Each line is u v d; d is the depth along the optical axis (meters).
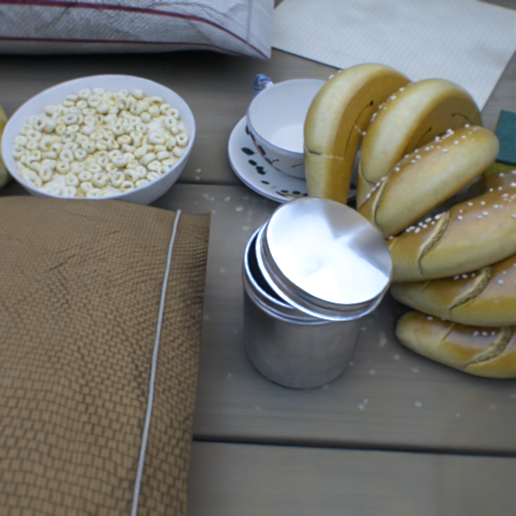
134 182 0.522
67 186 0.519
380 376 0.471
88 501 0.308
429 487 0.419
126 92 0.596
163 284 0.417
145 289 0.404
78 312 0.362
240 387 0.464
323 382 0.459
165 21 0.632
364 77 0.511
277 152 0.547
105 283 0.386
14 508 0.285
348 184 0.519
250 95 0.683
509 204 0.433
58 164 0.533
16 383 0.320
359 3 0.800
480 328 0.456
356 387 0.465
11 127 0.552
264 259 0.393
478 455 0.446
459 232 0.425
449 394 0.462
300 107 0.624
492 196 0.443
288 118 0.626
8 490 0.289
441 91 0.508
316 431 0.443
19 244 0.385
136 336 0.379
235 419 0.448
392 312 0.507
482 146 0.464
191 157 0.620
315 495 0.415
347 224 0.419
